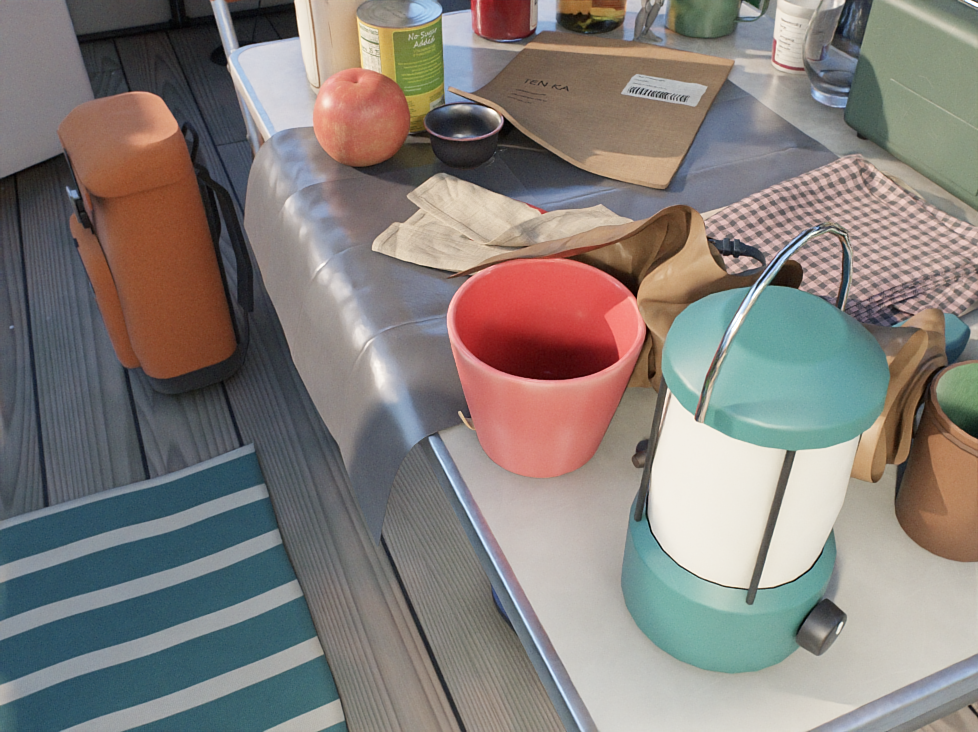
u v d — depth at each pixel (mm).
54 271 1920
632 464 573
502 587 511
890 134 830
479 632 1290
